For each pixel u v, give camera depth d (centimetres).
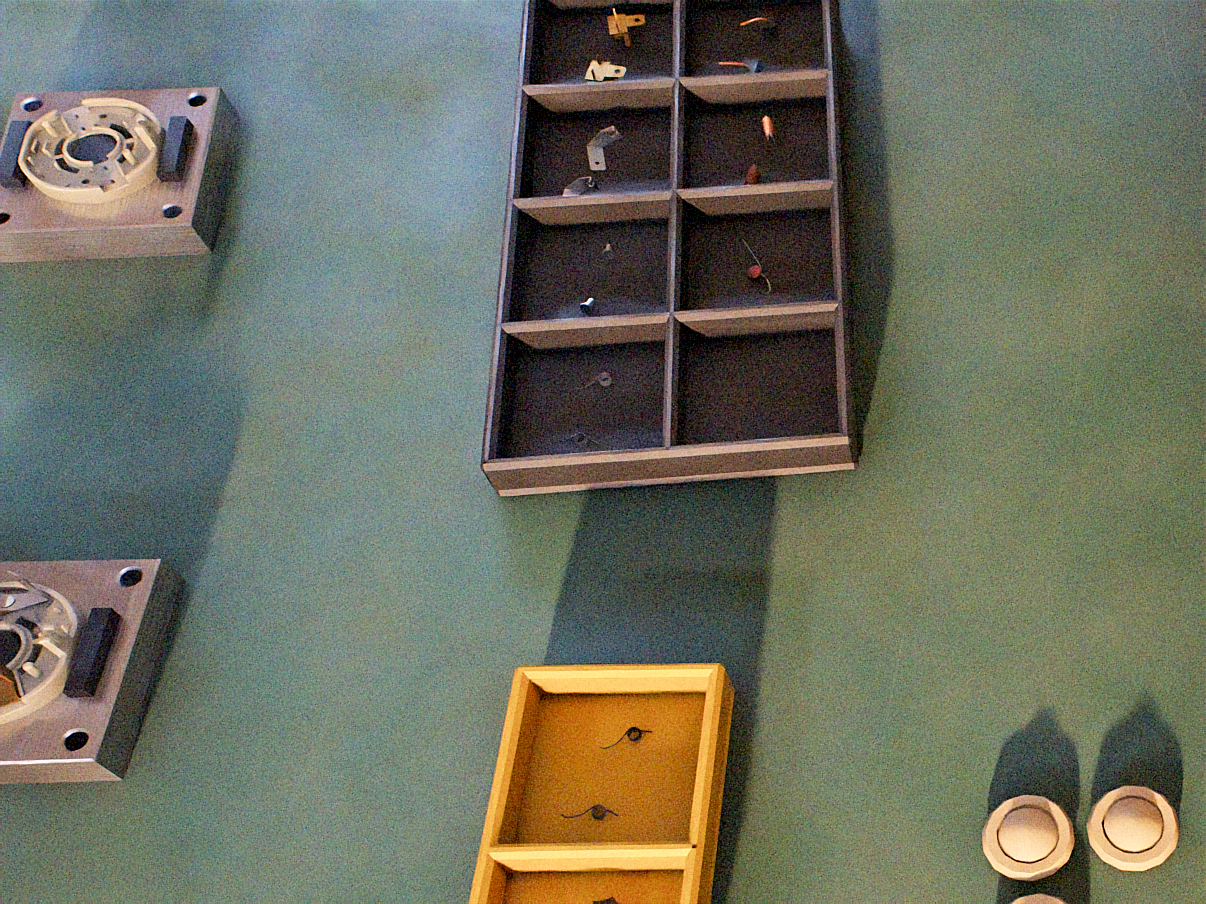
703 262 45.8
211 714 38.8
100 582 39.3
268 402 43.6
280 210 47.2
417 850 36.9
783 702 38.8
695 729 38.1
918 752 38.1
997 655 39.4
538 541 41.3
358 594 40.5
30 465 42.6
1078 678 39.1
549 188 47.3
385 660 39.5
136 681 38.5
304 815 37.4
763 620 40.0
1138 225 46.8
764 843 36.9
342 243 46.6
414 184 47.8
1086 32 51.0
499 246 46.5
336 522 41.6
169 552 41.2
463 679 39.2
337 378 44.0
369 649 39.7
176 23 51.2
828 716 38.6
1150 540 41.1
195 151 46.7
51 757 36.9
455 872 36.6
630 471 41.3
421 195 47.5
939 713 38.6
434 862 36.8
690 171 47.6
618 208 45.7
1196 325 44.8
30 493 42.1
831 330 44.2
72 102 47.7
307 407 43.5
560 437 42.6
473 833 37.1
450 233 46.8
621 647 39.6
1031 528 41.4
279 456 42.7
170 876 36.7
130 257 46.3
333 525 41.6
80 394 43.8
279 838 37.1
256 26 51.2
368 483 42.2
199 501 42.0
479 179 47.9
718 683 37.4
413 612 40.2
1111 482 42.1
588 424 42.8
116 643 38.4
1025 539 41.2
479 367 44.2
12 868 36.8
